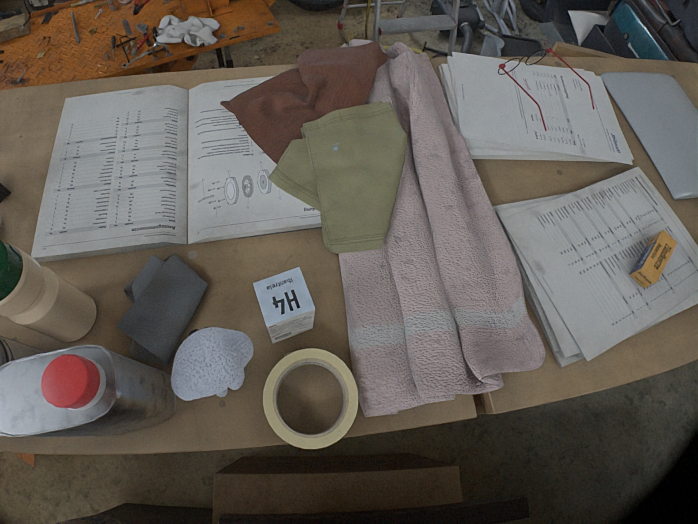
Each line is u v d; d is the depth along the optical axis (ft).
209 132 2.011
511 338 1.519
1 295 1.055
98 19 5.236
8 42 5.011
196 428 1.366
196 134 2.027
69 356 0.889
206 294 1.623
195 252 1.717
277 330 1.357
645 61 2.513
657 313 1.548
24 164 1.939
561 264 1.667
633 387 4.539
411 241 1.700
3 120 2.094
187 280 1.593
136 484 3.975
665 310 1.554
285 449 4.229
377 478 2.806
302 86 2.159
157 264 1.601
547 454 4.182
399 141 1.864
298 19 8.125
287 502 2.713
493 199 1.890
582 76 2.270
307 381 1.461
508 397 1.434
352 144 1.876
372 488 2.770
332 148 1.874
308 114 2.073
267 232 1.759
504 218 1.785
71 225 1.707
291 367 1.409
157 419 1.296
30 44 4.975
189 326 1.554
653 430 4.237
